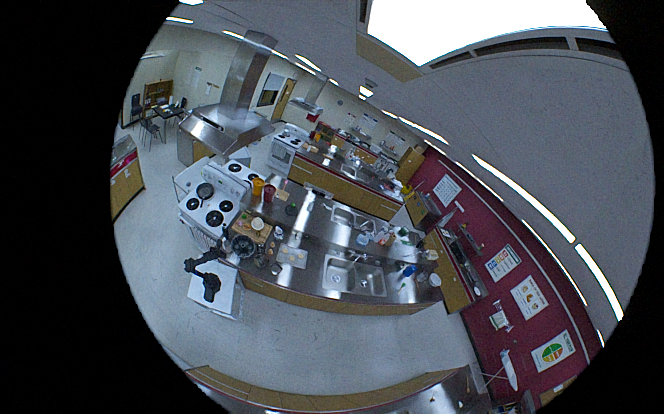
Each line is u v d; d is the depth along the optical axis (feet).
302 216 5.670
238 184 4.184
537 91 0.437
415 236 10.450
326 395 1.731
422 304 6.363
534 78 0.384
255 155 10.896
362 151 22.926
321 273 4.662
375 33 1.001
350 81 6.008
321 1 0.581
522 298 5.828
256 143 12.154
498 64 0.519
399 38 0.927
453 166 18.744
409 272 6.719
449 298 9.510
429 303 6.546
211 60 4.155
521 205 3.752
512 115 0.864
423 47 0.893
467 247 12.454
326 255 5.427
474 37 0.471
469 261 11.485
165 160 2.918
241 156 6.316
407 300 5.549
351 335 5.069
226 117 2.713
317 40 1.764
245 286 3.775
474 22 0.364
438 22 0.515
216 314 2.020
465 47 0.586
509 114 0.891
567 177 0.665
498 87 0.718
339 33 1.234
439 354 5.401
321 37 1.557
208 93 5.619
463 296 8.654
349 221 8.654
